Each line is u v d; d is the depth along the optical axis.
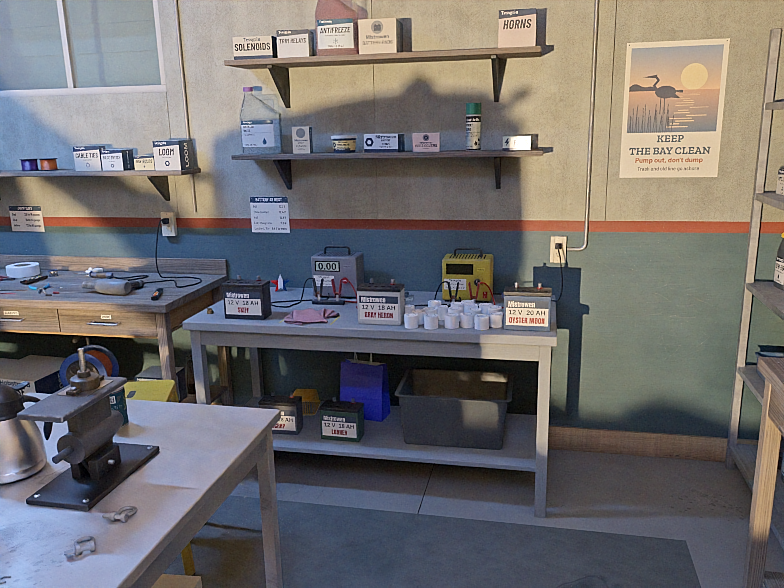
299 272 3.481
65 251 3.742
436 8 3.039
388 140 3.061
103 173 3.358
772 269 3.005
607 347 3.240
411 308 2.877
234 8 3.229
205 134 3.410
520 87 3.044
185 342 3.720
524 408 3.401
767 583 2.066
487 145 3.134
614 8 2.890
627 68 2.932
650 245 3.088
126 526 1.288
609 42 2.925
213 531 2.783
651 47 2.893
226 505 2.971
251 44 3.053
